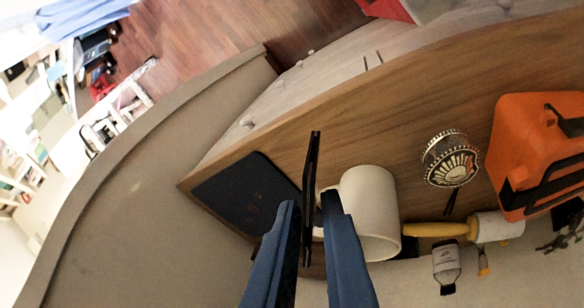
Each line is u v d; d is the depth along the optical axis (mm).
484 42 90
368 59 248
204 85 590
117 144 328
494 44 85
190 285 384
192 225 452
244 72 799
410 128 175
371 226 160
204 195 405
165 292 324
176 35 996
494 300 168
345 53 387
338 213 90
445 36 154
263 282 60
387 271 404
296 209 117
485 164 160
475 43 96
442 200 231
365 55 277
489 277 216
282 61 1018
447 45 111
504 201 98
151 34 999
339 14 762
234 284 484
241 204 378
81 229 209
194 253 429
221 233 515
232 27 919
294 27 863
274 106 389
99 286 192
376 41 314
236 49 1018
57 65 470
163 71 1236
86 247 205
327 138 214
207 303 396
